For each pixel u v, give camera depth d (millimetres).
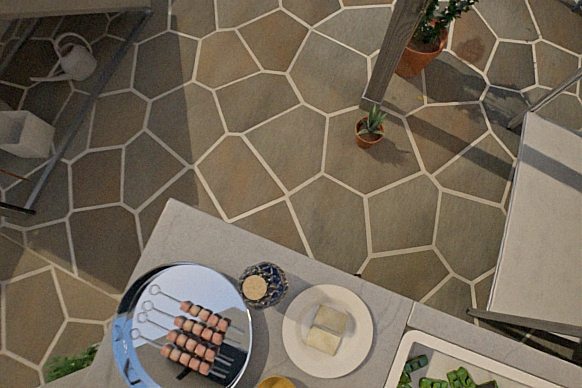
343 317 772
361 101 1821
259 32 2046
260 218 1747
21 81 1999
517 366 747
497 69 1967
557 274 1425
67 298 1650
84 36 2076
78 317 1626
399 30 1241
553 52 2002
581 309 1383
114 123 1902
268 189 1785
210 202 1772
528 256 1449
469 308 1588
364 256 1691
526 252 1454
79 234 1737
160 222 849
